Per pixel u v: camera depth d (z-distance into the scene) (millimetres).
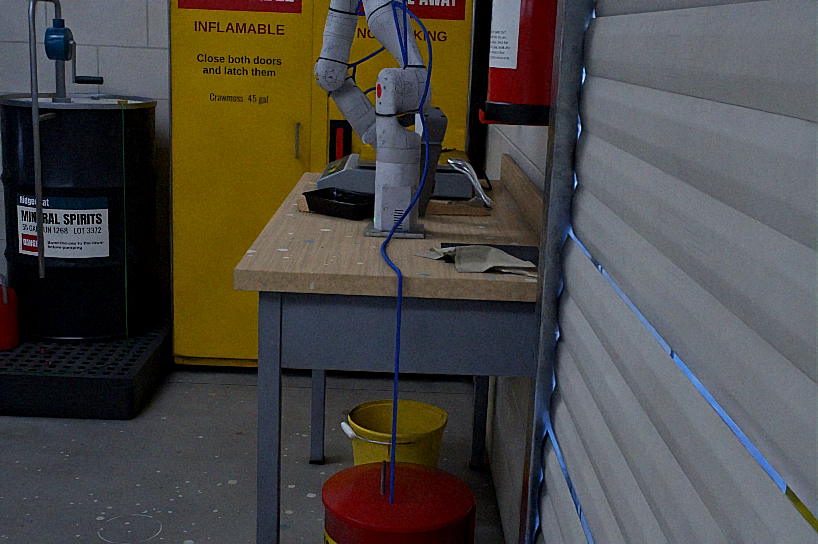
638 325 1130
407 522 1981
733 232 840
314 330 1828
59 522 2732
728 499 793
